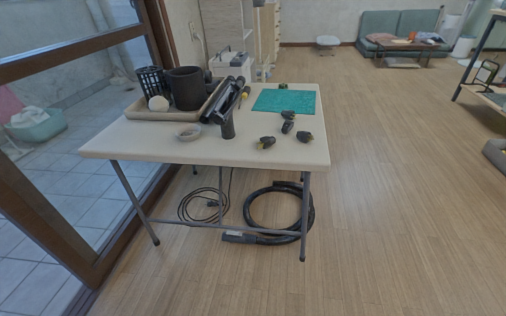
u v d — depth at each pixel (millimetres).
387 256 1046
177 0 1427
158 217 1264
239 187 1427
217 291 952
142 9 1157
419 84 2652
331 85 2717
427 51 3401
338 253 1065
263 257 1062
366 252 1065
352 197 1332
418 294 918
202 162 687
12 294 969
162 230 1197
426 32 3506
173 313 894
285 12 4005
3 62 626
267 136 697
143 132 798
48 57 734
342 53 3830
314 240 1122
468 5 3289
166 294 949
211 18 1764
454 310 871
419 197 1316
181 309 904
